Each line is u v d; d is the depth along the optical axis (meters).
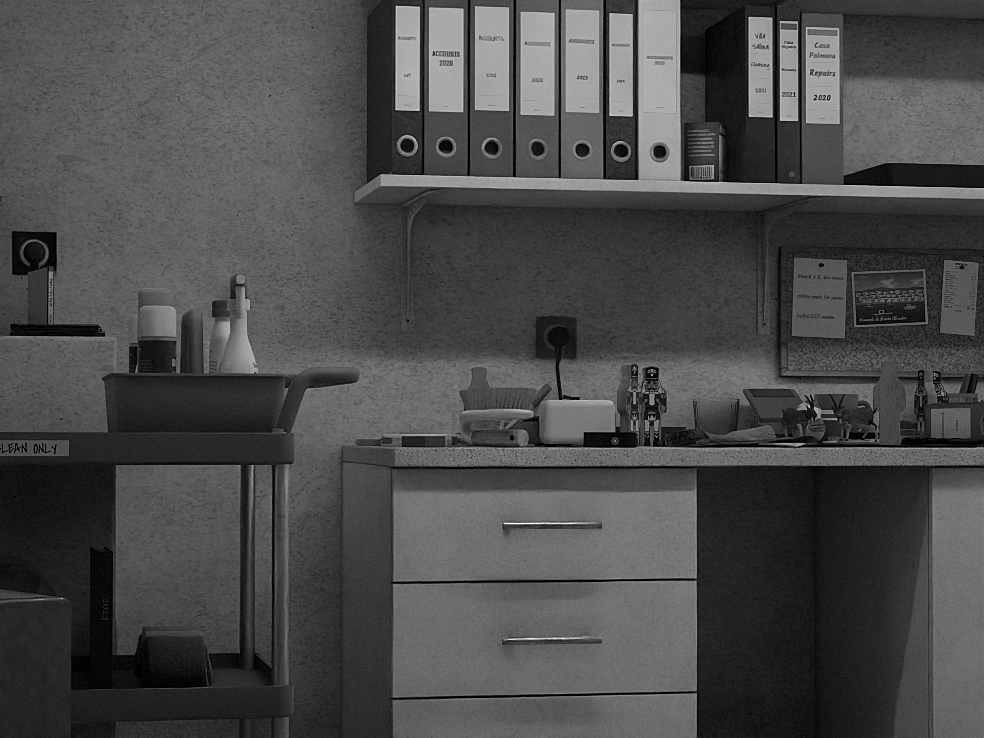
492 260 4.387
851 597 4.296
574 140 4.103
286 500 3.403
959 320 4.544
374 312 4.341
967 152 4.577
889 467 4.115
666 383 4.446
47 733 2.222
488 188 4.061
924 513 3.957
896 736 4.074
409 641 3.750
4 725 2.198
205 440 3.373
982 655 3.939
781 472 4.486
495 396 3.842
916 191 4.212
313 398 4.315
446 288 4.368
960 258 4.550
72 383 3.875
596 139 4.111
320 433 4.316
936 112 4.566
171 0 4.282
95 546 3.876
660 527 3.835
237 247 4.294
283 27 4.321
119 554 4.239
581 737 3.801
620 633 3.818
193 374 3.443
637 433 3.985
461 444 3.964
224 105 4.296
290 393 3.410
